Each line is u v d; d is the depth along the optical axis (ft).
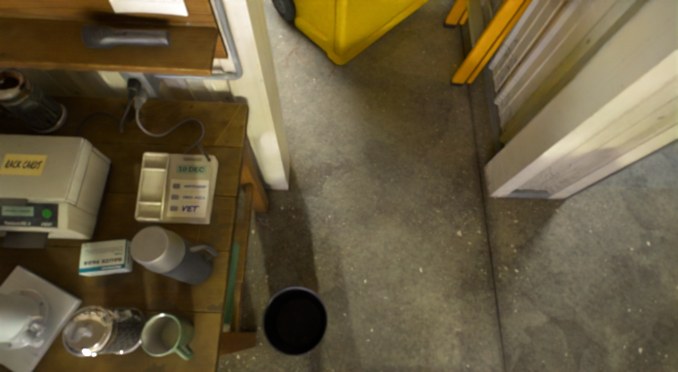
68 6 2.481
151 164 3.027
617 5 3.764
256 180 4.629
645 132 4.048
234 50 2.841
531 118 5.271
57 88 3.531
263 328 4.268
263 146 4.429
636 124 3.919
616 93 3.357
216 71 3.265
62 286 2.797
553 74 4.792
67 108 3.342
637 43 3.147
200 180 3.014
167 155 3.025
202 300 2.803
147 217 2.906
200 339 2.706
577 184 5.346
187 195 2.984
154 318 2.478
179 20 2.575
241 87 3.348
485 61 6.015
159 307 2.773
